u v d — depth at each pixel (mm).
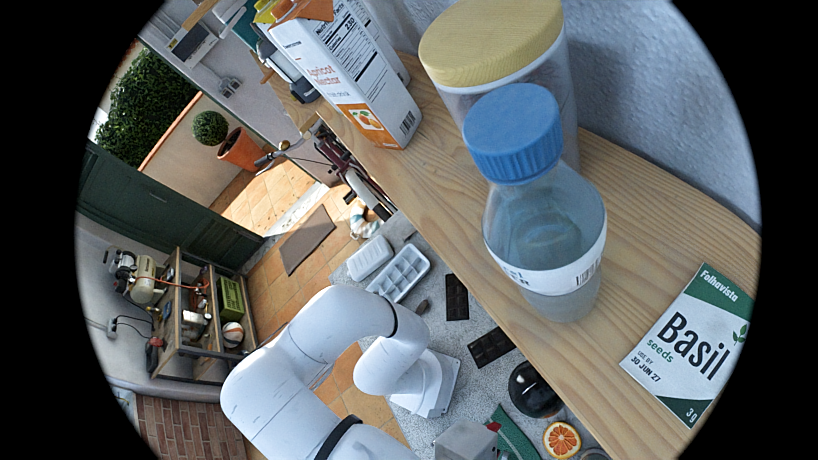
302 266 2577
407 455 268
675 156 244
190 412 1888
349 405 1792
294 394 292
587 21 214
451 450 340
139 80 3408
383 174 447
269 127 2256
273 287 2650
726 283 194
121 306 1908
